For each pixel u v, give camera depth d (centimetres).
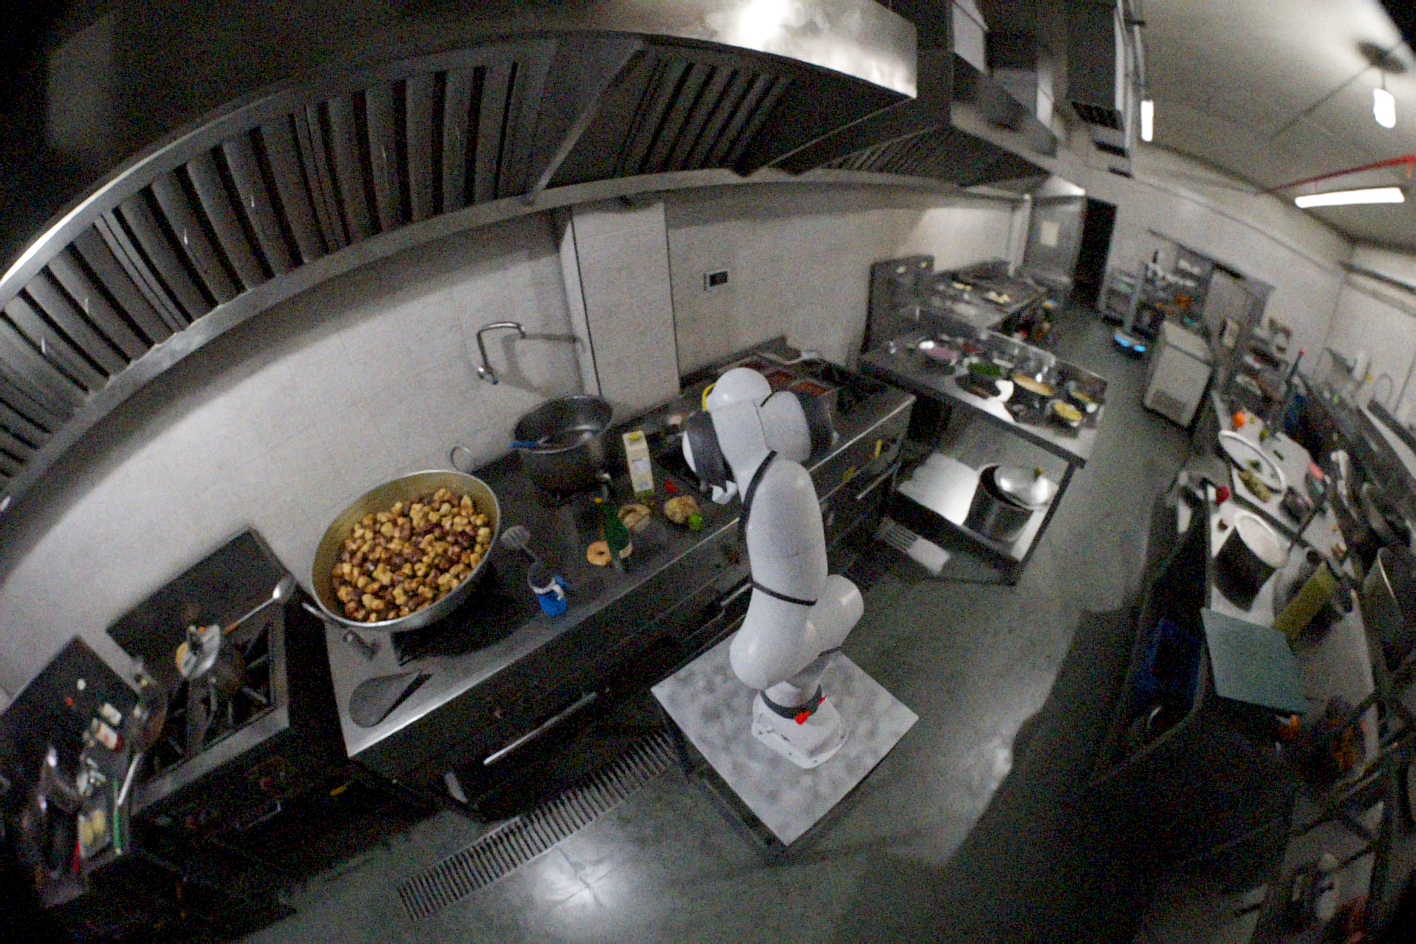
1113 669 157.4
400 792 113.2
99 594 51.5
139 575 67.3
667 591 137.4
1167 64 146.1
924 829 123.1
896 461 224.1
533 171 102.4
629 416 185.6
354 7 23.4
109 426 50.8
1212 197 352.4
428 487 131.2
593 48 62.9
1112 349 485.9
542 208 117.6
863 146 144.3
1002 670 171.0
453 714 97.4
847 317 286.5
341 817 100.4
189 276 50.1
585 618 115.6
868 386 208.4
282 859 77.2
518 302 146.0
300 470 111.9
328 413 113.3
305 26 20.6
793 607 62.9
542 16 40.1
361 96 53.8
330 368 108.5
